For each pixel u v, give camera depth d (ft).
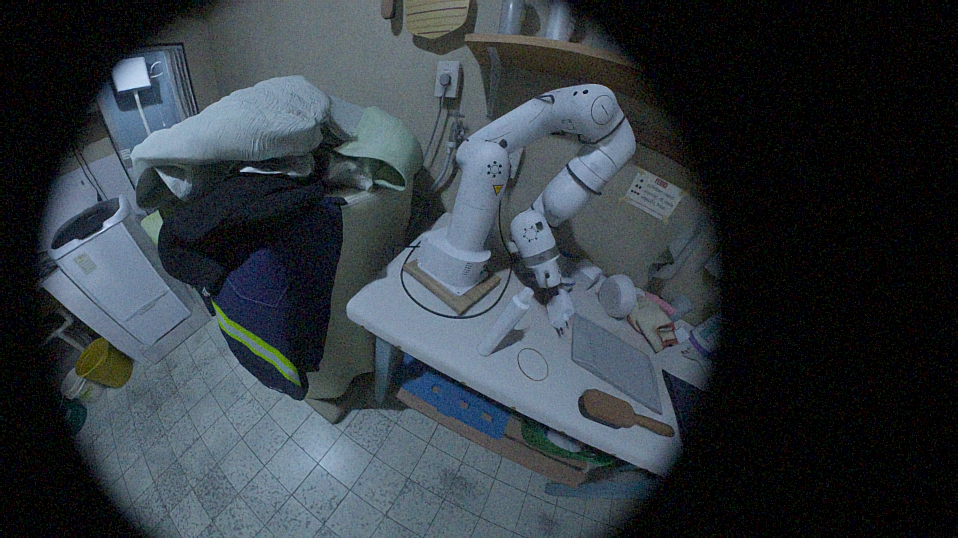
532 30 0.858
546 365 0.967
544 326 1.180
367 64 1.817
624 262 1.493
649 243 1.219
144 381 2.900
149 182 0.885
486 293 1.410
